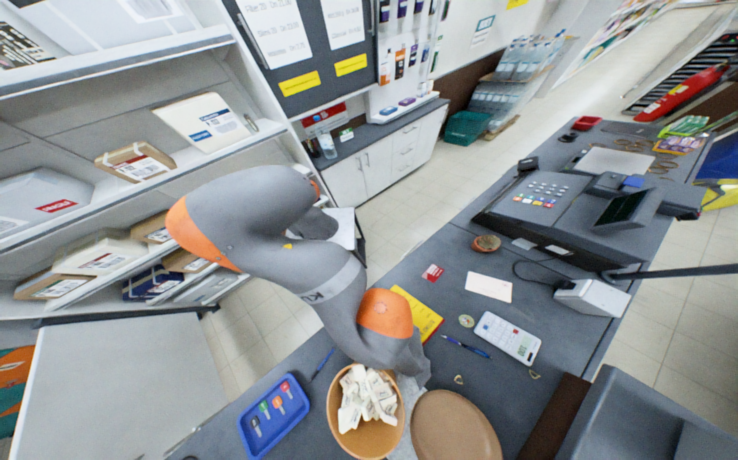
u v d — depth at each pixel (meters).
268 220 0.224
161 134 0.757
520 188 0.698
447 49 1.476
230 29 0.530
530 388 0.443
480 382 0.463
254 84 0.713
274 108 0.771
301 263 0.245
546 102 2.881
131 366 0.816
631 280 0.554
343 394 0.454
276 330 1.327
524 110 2.823
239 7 0.583
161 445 0.684
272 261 0.238
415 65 1.338
